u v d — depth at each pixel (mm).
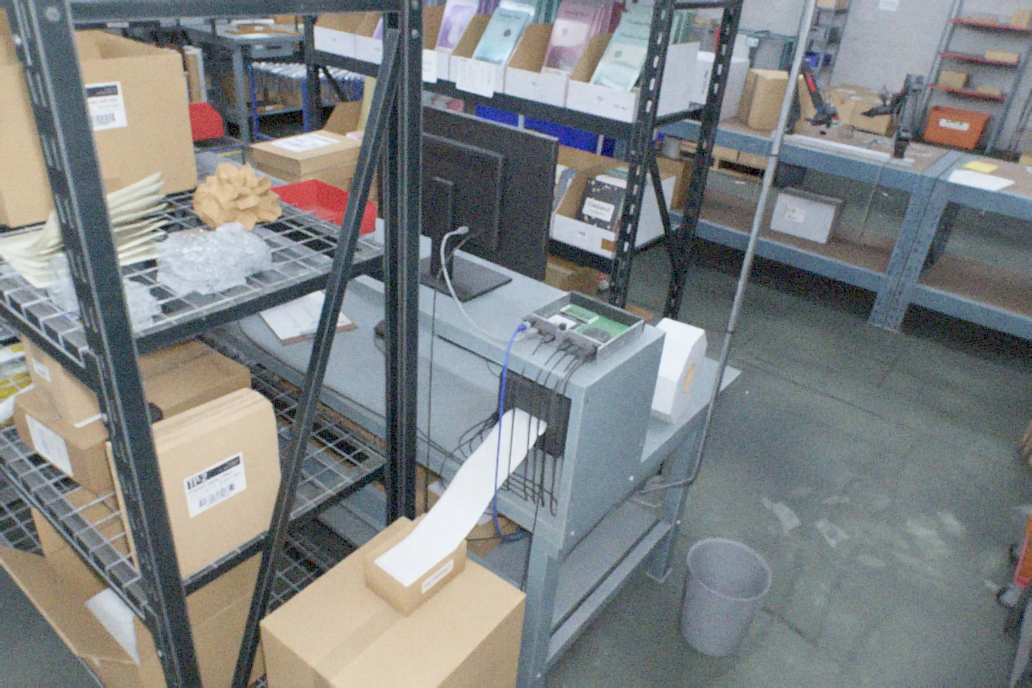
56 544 1727
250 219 1523
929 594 2487
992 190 3709
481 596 1540
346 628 1445
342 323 2205
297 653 1390
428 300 1595
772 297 4530
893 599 2456
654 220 3136
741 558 2258
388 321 1542
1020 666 2047
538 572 1637
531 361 1402
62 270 1161
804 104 4468
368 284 1642
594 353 1404
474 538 2102
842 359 3898
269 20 6891
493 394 1938
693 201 3296
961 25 8686
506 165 1488
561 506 1482
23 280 3068
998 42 8523
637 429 1625
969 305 3950
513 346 1447
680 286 3439
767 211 5045
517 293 1660
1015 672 2028
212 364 1819
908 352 4025
